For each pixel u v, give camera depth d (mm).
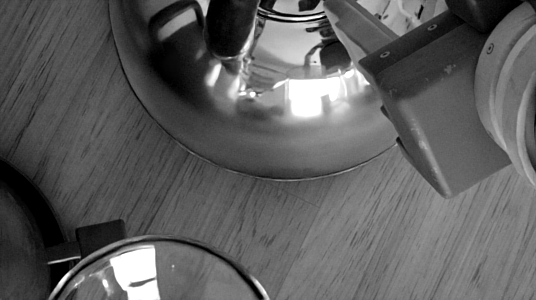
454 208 852
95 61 884
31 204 845
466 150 495
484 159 497
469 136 493
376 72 509
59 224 835
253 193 859
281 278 845
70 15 892
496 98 469
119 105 876
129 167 866
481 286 840
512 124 447
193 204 858
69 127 873
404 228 850
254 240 852
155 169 865
